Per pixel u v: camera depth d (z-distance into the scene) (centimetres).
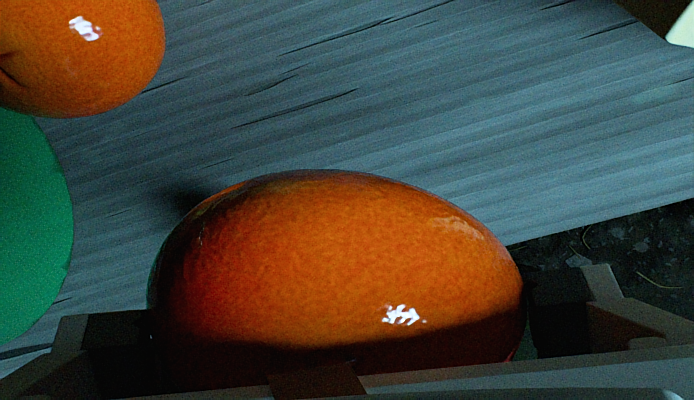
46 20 41.1
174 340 26.9
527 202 42.6
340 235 25.9
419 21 42.5
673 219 125.8
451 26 42.2
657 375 22.8
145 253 48.0
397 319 25.7
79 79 42.0
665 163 40.6
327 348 25.7
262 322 25.7
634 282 128.3
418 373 23.7
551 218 42.5
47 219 47.5
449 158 43.1
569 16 40.7
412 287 25.8
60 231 48.1
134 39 42.2
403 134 43.5
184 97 46.1
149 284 27.6
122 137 47.3
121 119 47.2
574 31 40.8
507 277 27.2
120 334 27.6
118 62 42.2
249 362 26.1
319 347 25.7
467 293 26.3
